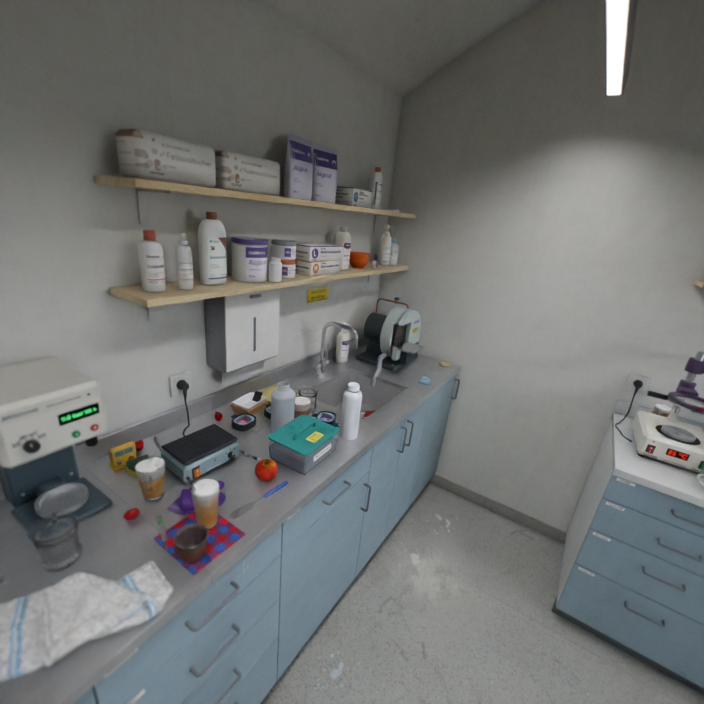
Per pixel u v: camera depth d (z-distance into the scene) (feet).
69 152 3.061
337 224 6.305
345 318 7.337
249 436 4.590
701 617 4.671
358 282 7.370
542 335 6.615
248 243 4.268
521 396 7.086
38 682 2.136
